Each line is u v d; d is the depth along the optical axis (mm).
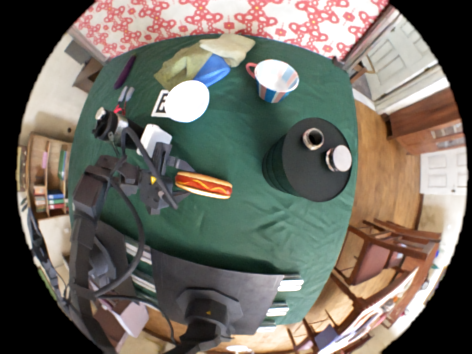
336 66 378
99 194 117
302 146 184
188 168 304
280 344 986
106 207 347
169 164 260
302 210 357
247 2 207
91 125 356
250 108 364
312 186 182
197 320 215
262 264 350
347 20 150
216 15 273
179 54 328
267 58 372
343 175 184
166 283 297
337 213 358
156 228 349
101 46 226
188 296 288
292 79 306
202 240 350
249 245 352
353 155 365
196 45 331
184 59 283
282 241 353
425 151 662
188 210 353
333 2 105
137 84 364
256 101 365
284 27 299
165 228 350
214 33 371
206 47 320
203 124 361
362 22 117
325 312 1022
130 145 280
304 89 369
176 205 140
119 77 320
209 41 326
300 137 184
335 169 178
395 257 595
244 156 359
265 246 352
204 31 357
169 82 349
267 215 355
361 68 393
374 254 596
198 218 352
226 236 352
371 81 1035
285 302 337
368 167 1089
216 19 294
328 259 352
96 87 363
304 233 355
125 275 81
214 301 285
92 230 97
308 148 180
